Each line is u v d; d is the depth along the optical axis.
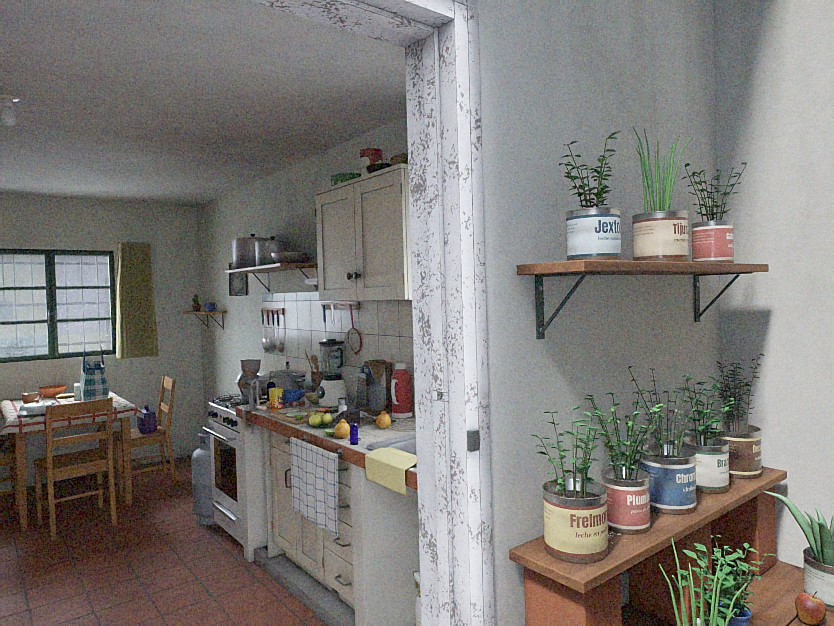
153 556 3.431
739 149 1.705
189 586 3.059
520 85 1.209
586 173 1.350
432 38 1.122
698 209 1.685
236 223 4.872
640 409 1.489
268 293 4.403
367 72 2.381
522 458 1.208
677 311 1.608
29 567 3.334
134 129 3.076
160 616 2.776
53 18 1.856
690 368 1.652
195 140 3.321
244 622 2.704
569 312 1.308
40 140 3.231
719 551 1.260
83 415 4.055
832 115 1.520
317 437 2.566
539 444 1.176
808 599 1.314
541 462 1.245
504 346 1.175
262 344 4.433
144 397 5.378
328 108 2.823
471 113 1.115
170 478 4.928
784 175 1.614
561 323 1.290
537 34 1.243
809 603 1.308
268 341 4.334
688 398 1.644
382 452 2.229
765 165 1.651
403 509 2.459
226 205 5.043
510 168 1.189
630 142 1.465
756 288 1.681
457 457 1.124
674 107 1.602
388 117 2.994
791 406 1.619
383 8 1.041
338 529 2.639
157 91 2.528
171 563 3.333
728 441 1.563
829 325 1.541
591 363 1.359
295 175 3.980
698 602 1.190
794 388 1.612
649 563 1.370
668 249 1.323
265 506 3.378
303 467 2.556
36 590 3.063
